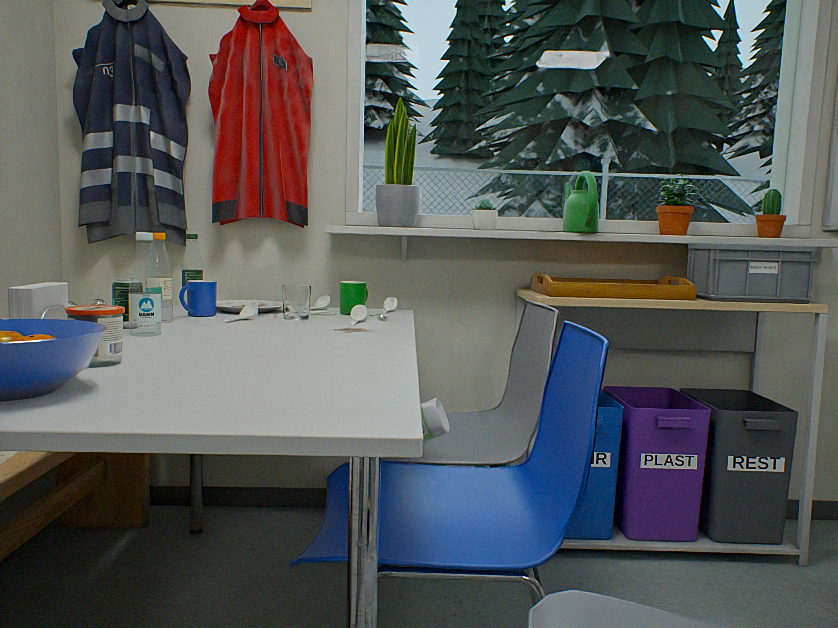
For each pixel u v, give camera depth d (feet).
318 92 7.769
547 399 4.780
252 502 8.205
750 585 6.696
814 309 6.878
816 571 7.047
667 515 7.161
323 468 8.211
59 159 7.778
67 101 7.717
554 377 4.704
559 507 4.058
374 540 2.885
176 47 7.479
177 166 7.415
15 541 5.831
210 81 7.377
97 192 7.510
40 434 2.619
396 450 2.658
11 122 6.861
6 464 5.020
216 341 4.895
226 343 4.818
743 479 7.128
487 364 8.130
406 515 4.277
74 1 7.614
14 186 6.931
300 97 7.516
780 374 8.225
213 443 2.638
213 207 7.480
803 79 8.022
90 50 7.381
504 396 6.431
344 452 2.654
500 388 8.163
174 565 6.730
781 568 7.079
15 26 6.909
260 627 5.710
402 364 4.204
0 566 6.654
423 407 5.274
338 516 4.229
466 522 4.228
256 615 5.886
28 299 3.794
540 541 3.825
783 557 7.332
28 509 6.092
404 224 7.469
